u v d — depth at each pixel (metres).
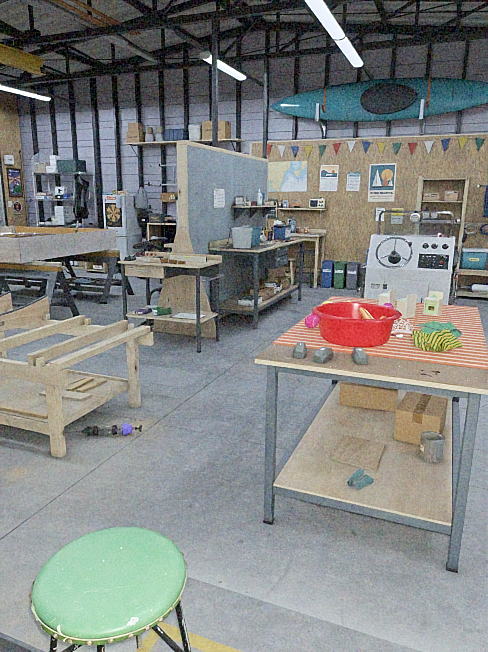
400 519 2.032
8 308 3.895
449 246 4.727
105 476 2.663
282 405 3.604
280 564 2.031
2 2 6.355
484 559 2.069
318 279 8.857
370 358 2.075
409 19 7.300
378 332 2.188
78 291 7.953
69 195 10.042
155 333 5.506
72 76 8.033
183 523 2.283
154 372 4.267
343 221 8.463
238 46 8.470
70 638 1.136
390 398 2.978
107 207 9.510
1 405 3.066
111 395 3.351
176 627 1.728
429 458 2.410
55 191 10.120
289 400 3.695
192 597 1.859
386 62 7.768
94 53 8.889
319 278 8.846
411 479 2.266
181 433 3.160
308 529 2.248
